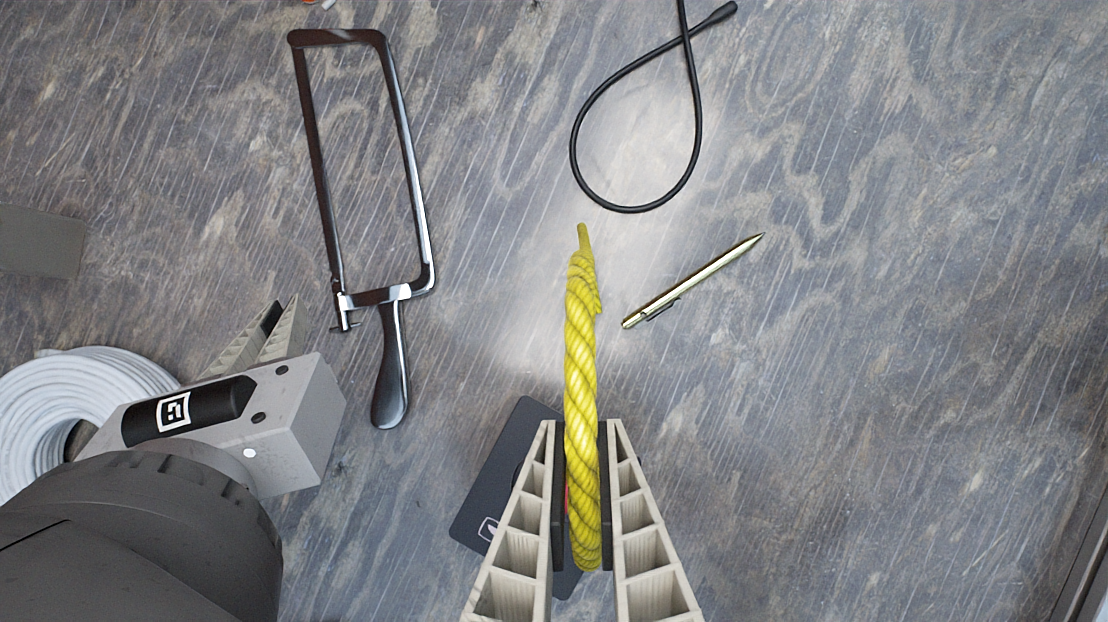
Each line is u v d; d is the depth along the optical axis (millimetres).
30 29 590
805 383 543
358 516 564
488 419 559
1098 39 532
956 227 537
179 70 581
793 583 541
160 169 580
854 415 540
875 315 540
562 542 130
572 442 142
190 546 212
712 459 546
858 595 537
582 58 559
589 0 559
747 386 546
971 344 535
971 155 537
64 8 588
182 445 269
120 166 583
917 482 536
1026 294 533
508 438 515
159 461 234
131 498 214
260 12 577
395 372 551
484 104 563
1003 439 532
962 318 536
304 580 566
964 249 536
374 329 566
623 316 553
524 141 561
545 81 560
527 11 562
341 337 568
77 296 583
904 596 535
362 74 570
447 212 564
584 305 153
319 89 573
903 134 541
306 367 315
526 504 131
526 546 121
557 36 560
